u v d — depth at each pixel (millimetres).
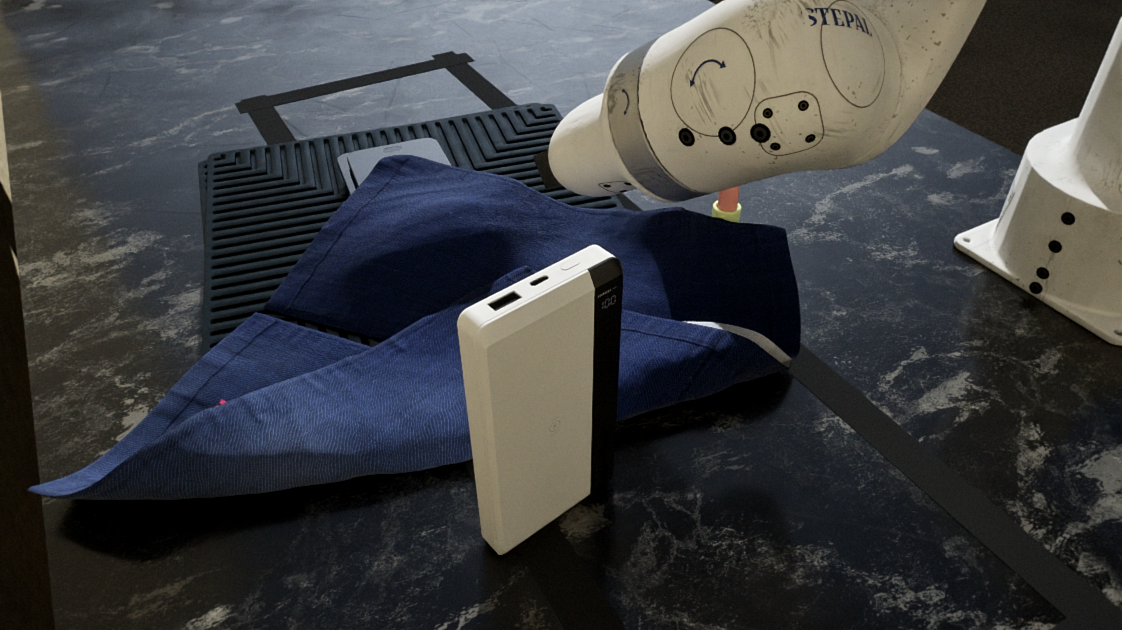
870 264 578
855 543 405
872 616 375
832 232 608
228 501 428
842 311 539
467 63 846
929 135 720
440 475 440
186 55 869
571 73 825
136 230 620
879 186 657
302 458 420
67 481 427
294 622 376
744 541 406
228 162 682
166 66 848
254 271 571
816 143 330
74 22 944
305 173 667
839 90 320
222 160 685
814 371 497
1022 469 439
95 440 461
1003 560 397
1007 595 383
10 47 890
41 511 712
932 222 617
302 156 689
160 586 391
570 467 395
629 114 375
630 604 381
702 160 359
